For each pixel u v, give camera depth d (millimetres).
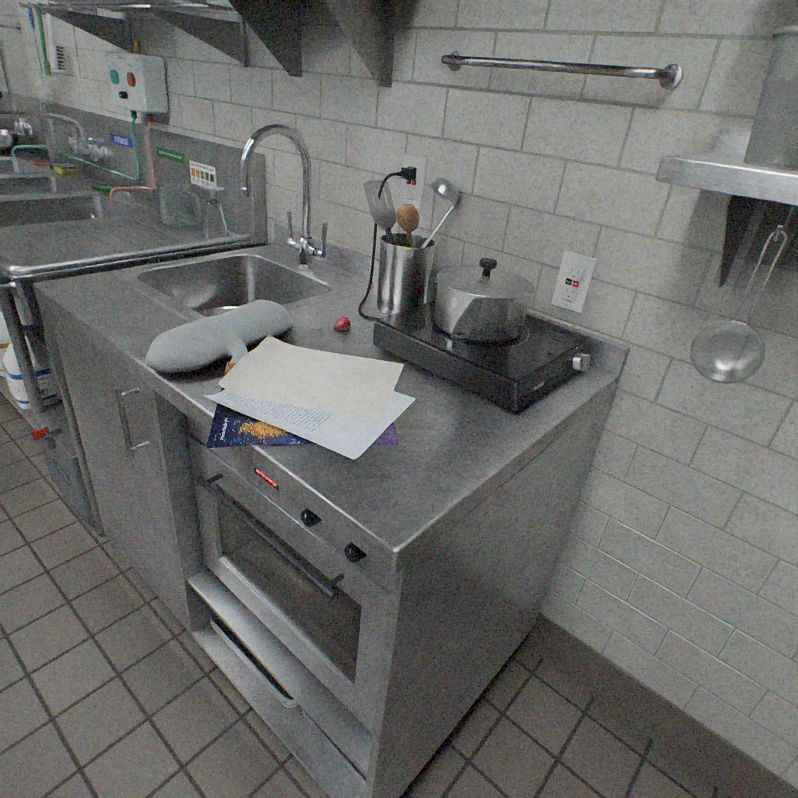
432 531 675
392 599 697
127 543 1495
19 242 1464
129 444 1078
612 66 881
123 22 1842
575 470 1127
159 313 1141
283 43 1351
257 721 1303
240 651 1277
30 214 1946
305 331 1131
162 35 1749
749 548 1043
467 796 1205
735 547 1061
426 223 1298
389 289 1219
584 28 939
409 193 1291
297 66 1405
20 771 1168
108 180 2230
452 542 745
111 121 2094
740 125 840
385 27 1177
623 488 1181
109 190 2088
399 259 1176
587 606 1356
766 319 902
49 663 1380
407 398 924
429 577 732
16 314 1634
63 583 1588
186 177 1833
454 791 1212
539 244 1125
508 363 936
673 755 1324
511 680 1454
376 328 1059
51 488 1928
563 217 1074
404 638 753
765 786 1184
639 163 951
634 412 1107
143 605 1551
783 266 864
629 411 1114
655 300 1009
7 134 2573
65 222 1674
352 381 956
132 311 1137
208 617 1388
